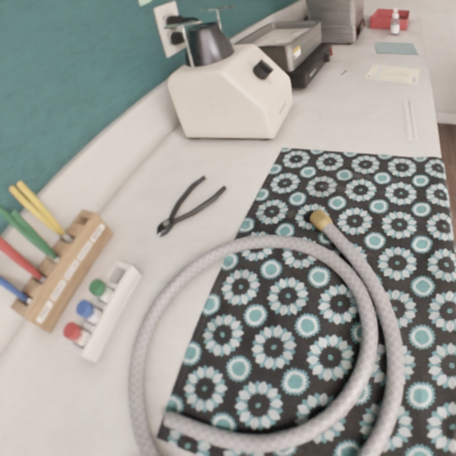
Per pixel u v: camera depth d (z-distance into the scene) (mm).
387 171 470
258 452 176
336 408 204
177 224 369
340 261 324
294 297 302
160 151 501
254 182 444
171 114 550
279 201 413
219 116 486
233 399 210
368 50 938
